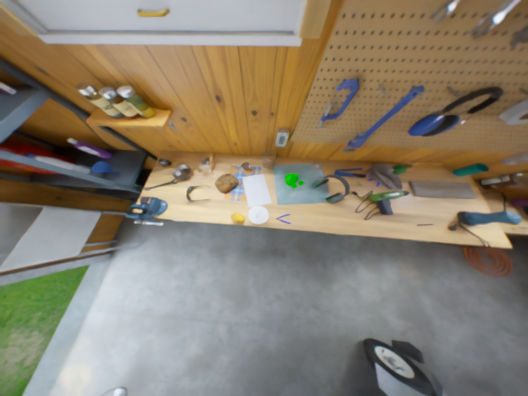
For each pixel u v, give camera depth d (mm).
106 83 479
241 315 1267
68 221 925
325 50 330
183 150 919
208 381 1107
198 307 1299
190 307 1300
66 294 1367
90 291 1371
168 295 1342
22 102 467
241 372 1122
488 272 1353
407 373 925
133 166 919
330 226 714
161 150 945
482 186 834
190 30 340
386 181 785
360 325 1220
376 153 767
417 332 1192
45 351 1202
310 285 1346
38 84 492
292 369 1122
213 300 1317
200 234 1564
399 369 949
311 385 1085
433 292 1301
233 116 582
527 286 1301
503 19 261
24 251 759
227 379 1109
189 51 367
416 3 251
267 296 1320
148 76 443
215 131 692
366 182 809
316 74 382
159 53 377
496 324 1200
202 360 1156
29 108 479
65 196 1154
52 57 410
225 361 1150
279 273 1393
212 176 851
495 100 375
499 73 344
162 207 755
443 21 269
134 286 1379
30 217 965
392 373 890
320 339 1190
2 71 467
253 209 623
